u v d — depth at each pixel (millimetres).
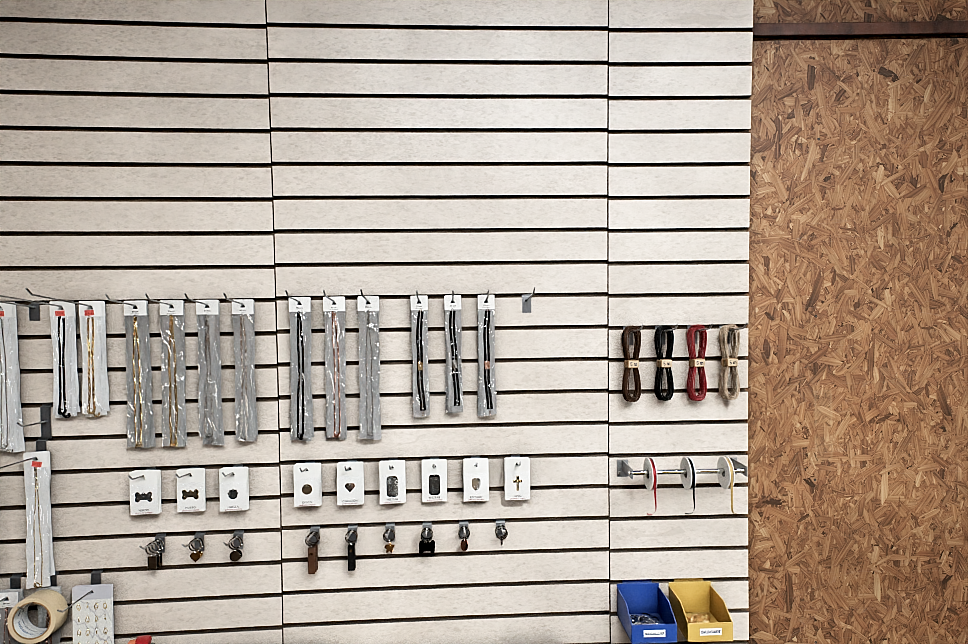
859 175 1673
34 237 1537
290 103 1553
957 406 1714
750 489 1697
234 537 1566
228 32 1538
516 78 1577
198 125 1544
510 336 1606
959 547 1732
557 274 1604
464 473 1581
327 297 1467
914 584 1731
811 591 1718
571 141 1591
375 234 1577
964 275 1699
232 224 1559
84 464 1567
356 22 1552
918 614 1735
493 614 1648
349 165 1578
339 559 1613
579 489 1632
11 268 1550
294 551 1603
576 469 1630
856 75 1661
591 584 1645
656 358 1639
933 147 1679
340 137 1562
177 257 1556
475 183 1584
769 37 1641
